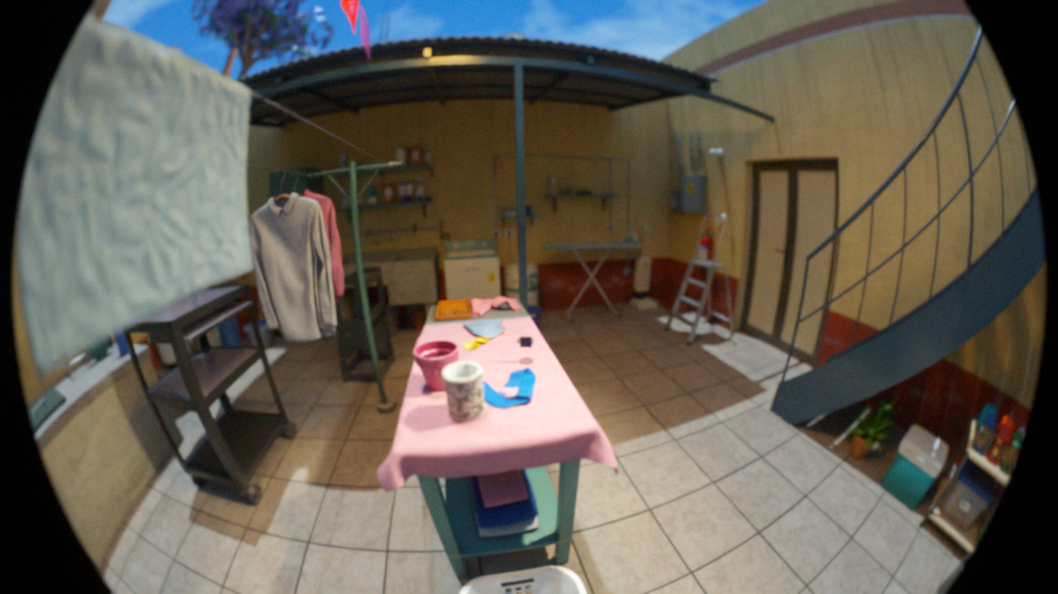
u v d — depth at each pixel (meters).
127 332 0.610
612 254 4.154
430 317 1.591
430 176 3.463
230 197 0.362
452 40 1.556
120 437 0.522
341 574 0.781
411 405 0.844
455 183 3.544
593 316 3.877
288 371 2.399
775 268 2.621
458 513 1.027
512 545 0.888
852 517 0.682
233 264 0.377
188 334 0.815
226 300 1.110
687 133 3.537
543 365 1.092
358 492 1.270
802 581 0.536
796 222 2.285
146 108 0.131
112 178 0.104
